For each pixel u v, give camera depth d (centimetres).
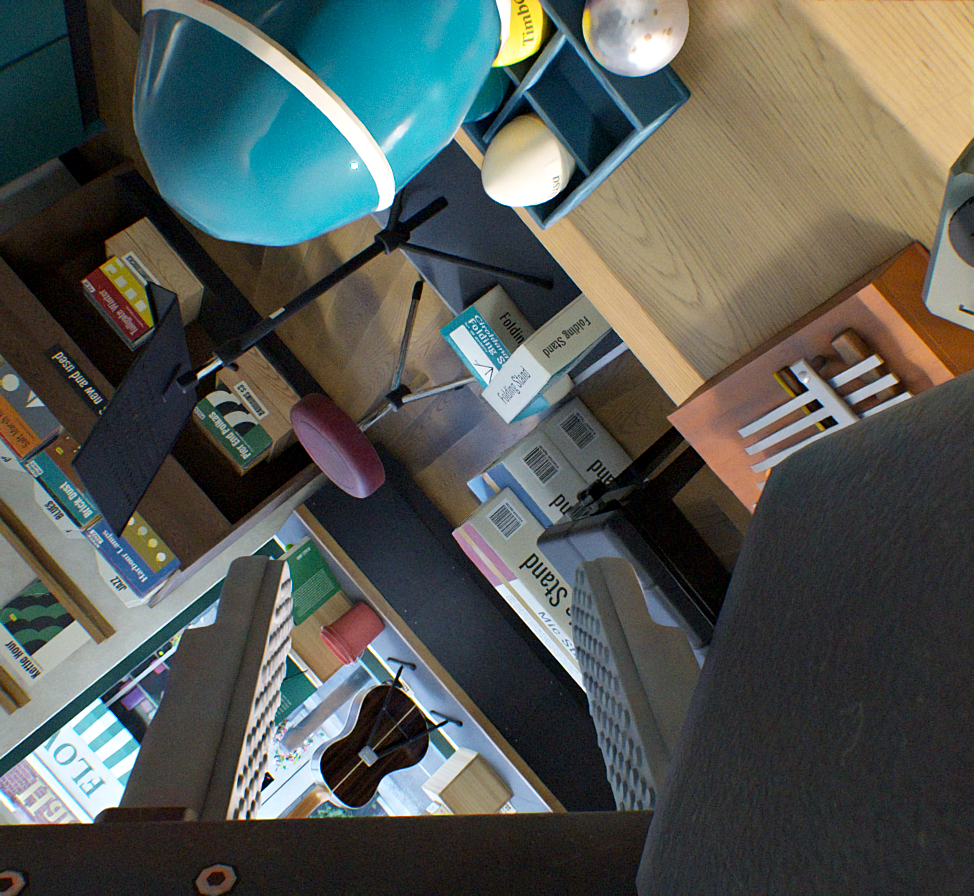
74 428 358.2
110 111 370.1
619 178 49.4
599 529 170.5
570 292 202.7
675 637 16.6
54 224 384.2
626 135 46.1
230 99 19.0
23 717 381.8
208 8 18.6
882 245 40.1
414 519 379.0
